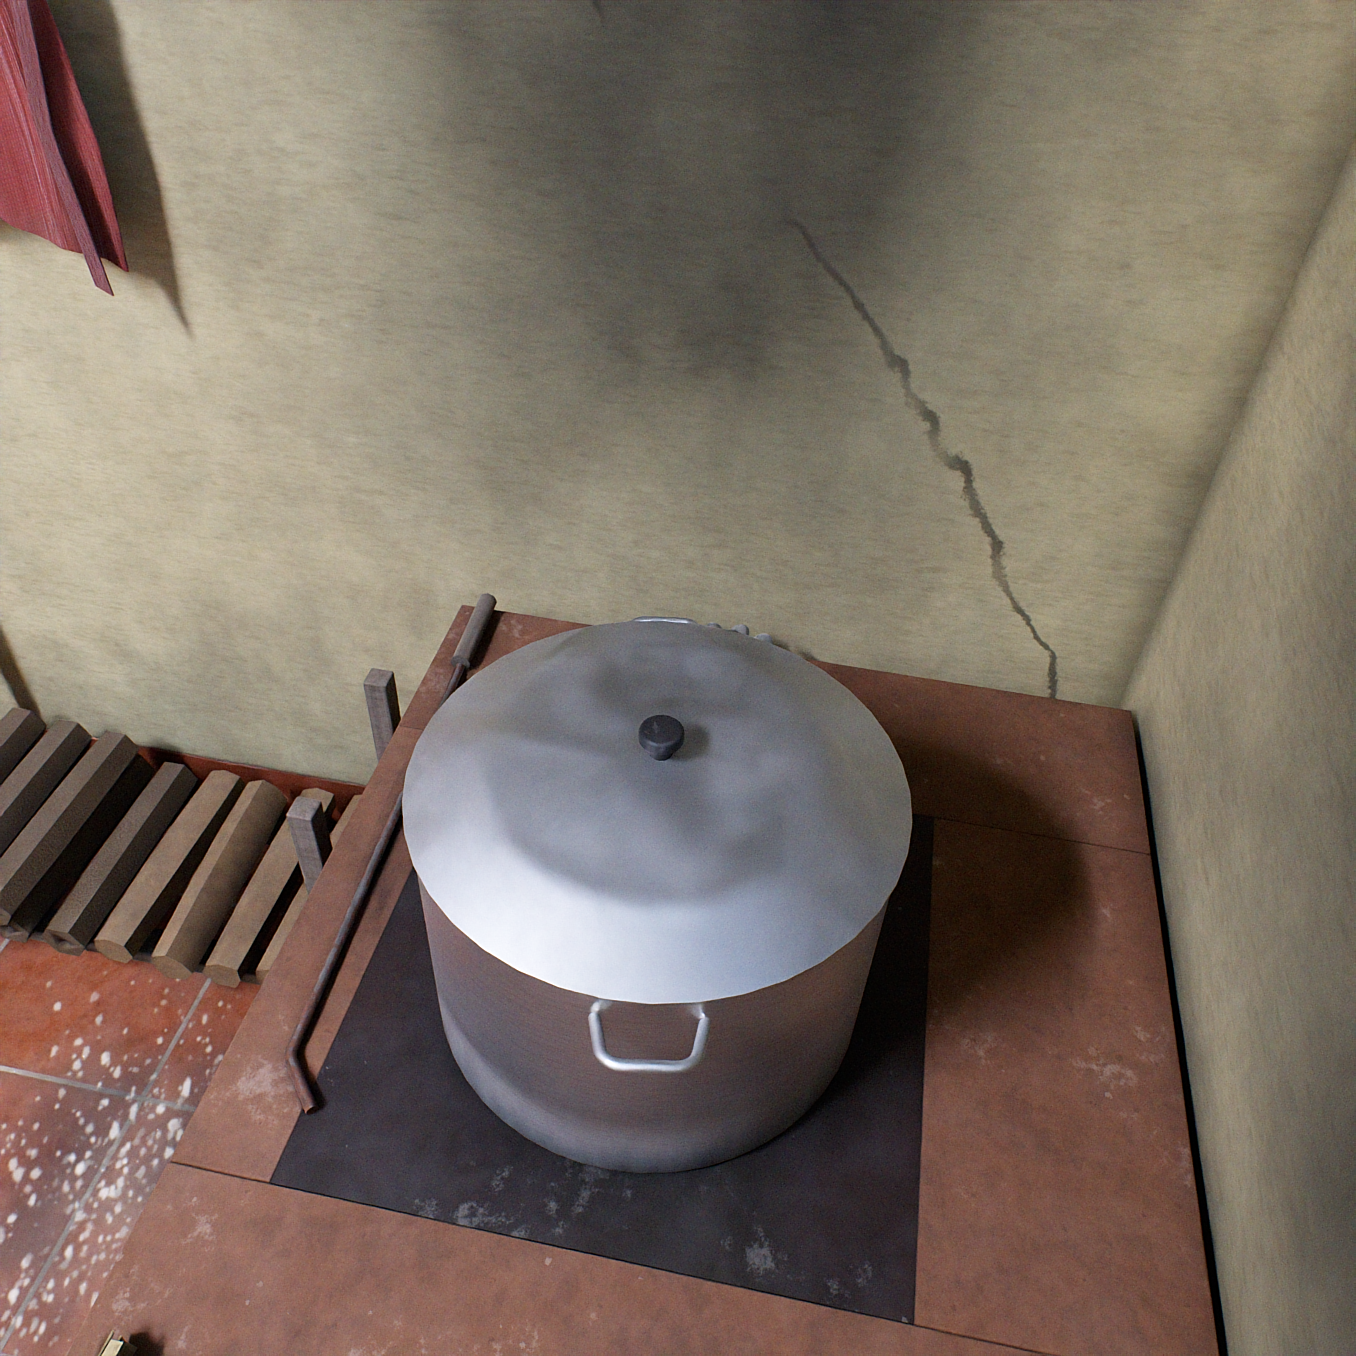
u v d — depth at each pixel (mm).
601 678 885
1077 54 949
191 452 1395
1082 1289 832
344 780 1752
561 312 1184
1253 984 877
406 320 1224
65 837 1560
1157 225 1023
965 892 1086
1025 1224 864
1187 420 1134
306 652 1584
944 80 979
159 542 1502
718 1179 878
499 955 730
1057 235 1044
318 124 1105
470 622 1308
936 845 1126
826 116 1015
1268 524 998
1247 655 997
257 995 976
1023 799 1175
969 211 1045
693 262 1124
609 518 1342
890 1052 962
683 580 1381
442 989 871
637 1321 804
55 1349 1267
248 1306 800
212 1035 1547
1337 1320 684
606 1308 809
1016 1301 824
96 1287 1315
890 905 1071
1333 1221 706
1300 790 851
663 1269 830
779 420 1218
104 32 1086
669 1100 800
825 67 989
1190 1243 859
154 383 1338
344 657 1577
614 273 1145
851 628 1380
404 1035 955
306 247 1191
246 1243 830
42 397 1383
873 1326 808
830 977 776
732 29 985
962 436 1190
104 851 1589
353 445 1343
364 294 1213
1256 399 1078
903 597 1336
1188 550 1209
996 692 1290
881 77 986
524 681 884
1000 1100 935
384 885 1064
